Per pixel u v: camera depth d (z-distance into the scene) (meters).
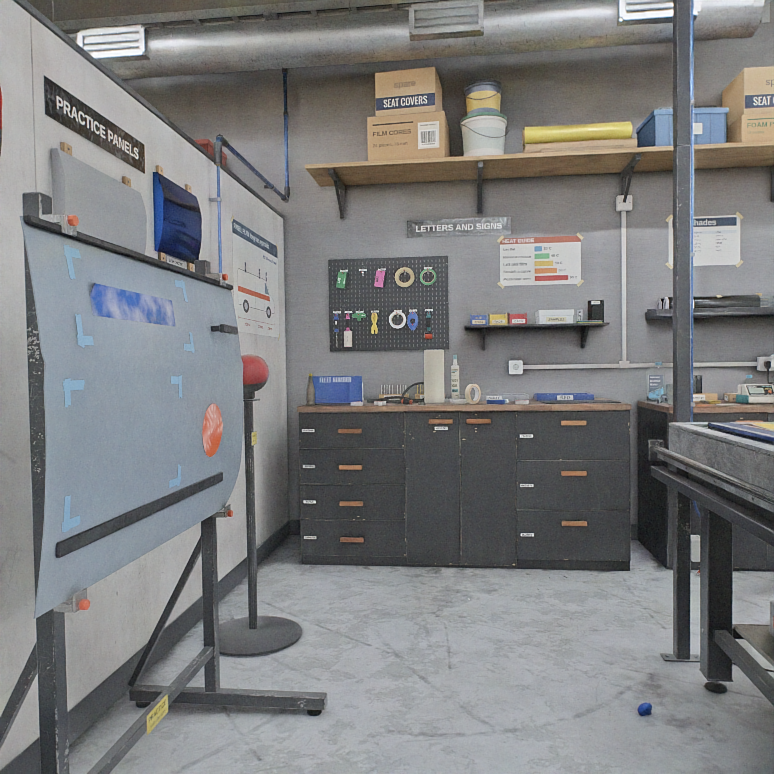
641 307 4.198
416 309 4.346
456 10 3.612
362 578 3.548
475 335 4.323
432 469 3.693
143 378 1.579
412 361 4.376
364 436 3.731
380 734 2.036
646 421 4.003
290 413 4.483
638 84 4.154
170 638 2.682
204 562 2.174
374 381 4.410
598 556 3.605
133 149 2.426
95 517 1.391
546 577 3.521
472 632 2.807
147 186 2.540
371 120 4.008
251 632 2.741
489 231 4.286
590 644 2.670
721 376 4.157
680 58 2.432
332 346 4.418
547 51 4.210
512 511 3.650
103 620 2.202
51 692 1.339
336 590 3.362
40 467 1.325
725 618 2.241
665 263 4.172
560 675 2.407
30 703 1.832
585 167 4.052
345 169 4.022
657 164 4.012
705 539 2.262
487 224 4.286
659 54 4.133
